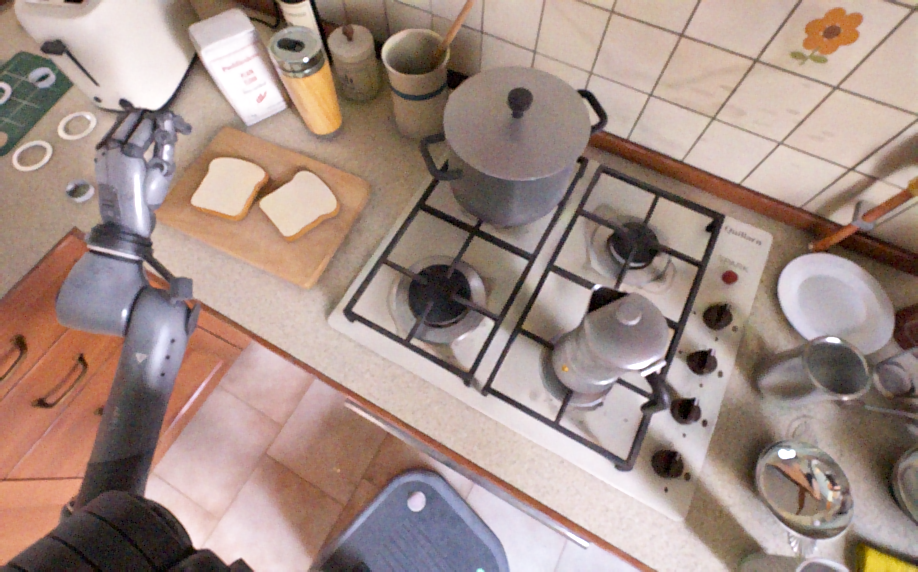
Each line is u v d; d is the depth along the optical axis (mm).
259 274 708
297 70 662
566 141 574
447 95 754
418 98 711
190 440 1449
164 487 1395
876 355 646
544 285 687
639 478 579
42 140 821
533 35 682
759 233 719
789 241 720
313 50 656
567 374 555
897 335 648
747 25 529
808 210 698
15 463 892
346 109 842
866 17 468
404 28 800
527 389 625
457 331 657
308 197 723
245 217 724
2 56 909
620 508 571
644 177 773
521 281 643
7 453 866
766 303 679
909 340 633
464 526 1120
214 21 693
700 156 713
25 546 1013
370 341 655
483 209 648
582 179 764
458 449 602
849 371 554
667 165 751
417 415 620
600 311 453
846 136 577
